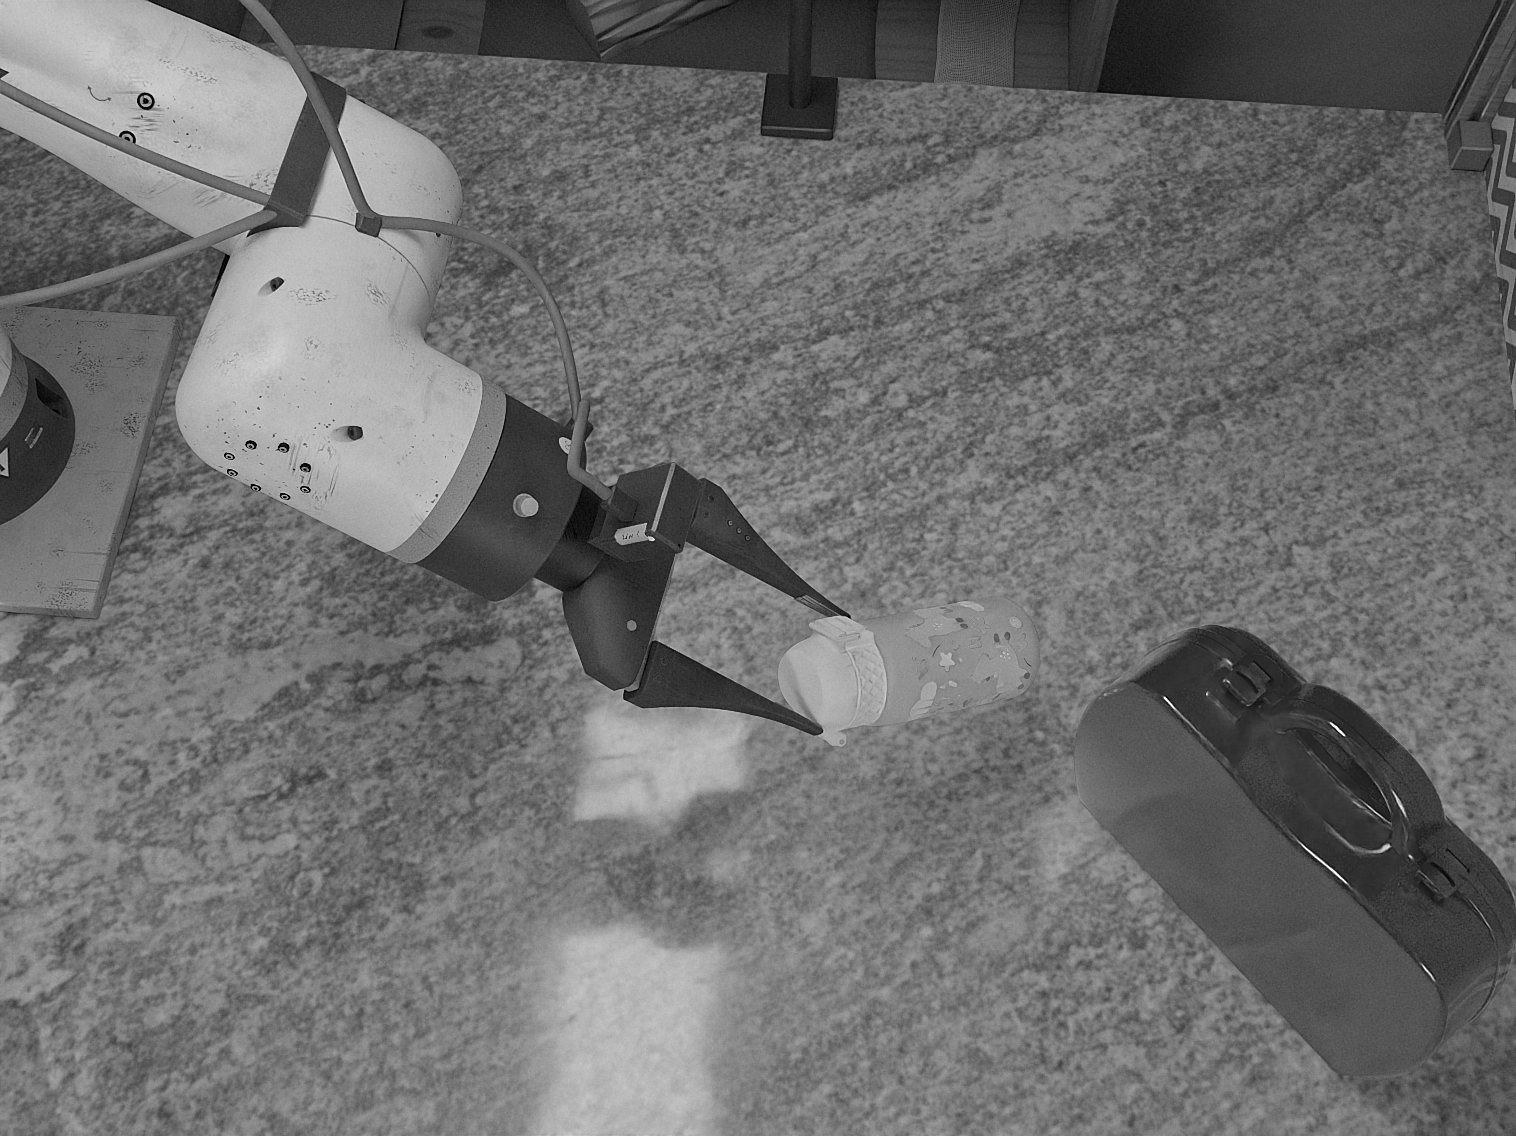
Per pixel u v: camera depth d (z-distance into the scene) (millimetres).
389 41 1920
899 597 1252
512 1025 1116
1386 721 1204
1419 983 928
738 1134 1084
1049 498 1288
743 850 1167
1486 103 1397
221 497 1296
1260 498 1286
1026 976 1127
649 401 1330
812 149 1441
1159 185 1420
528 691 1222
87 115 849
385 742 1206
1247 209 1408
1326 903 963
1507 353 1341
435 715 1214
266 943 1142
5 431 1227
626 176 1430
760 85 1473
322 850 1171
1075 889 1153
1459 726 1202
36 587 1246
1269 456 1302
